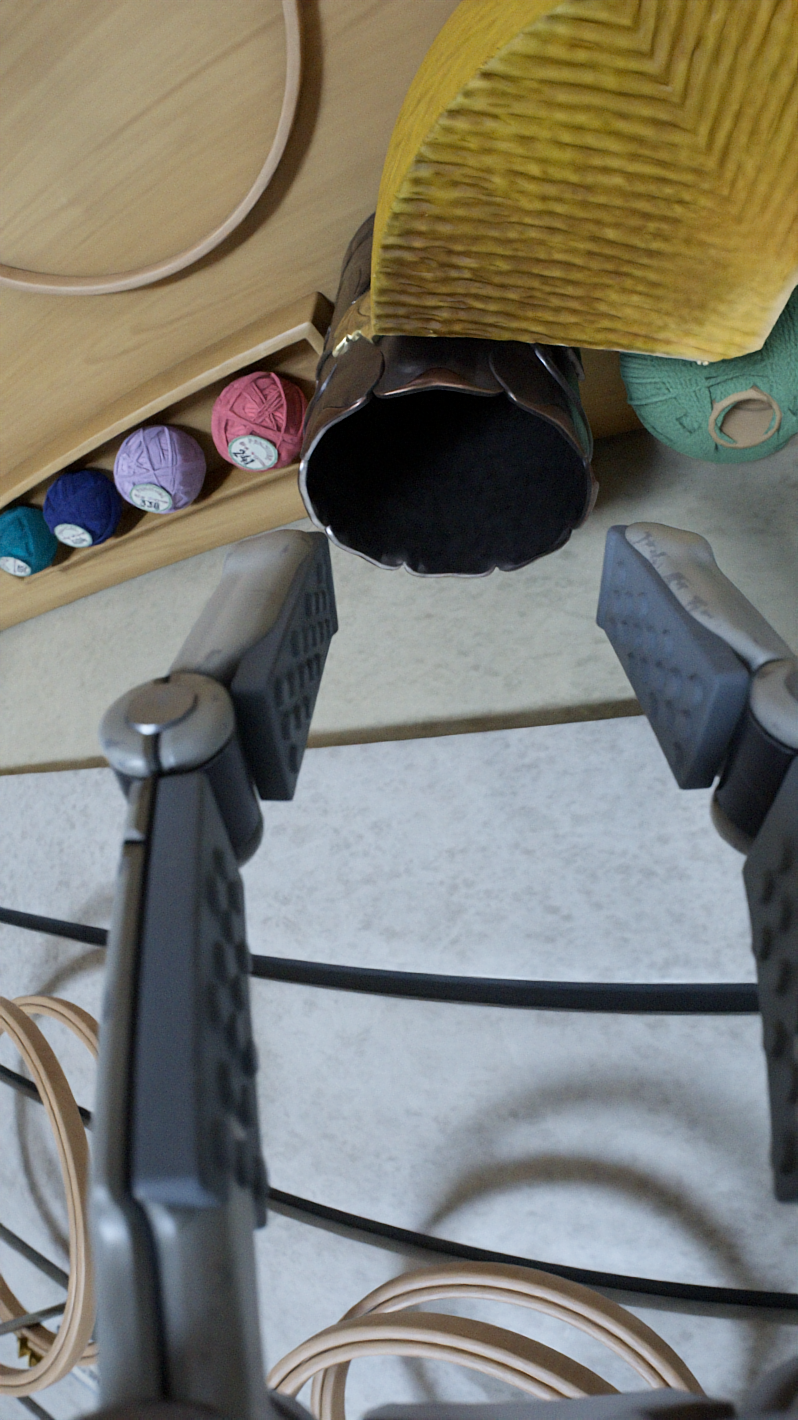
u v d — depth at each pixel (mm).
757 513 241
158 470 275
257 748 59
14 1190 284
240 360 230
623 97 80
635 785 213
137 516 347
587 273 115
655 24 67
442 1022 215
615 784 217
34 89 140
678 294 115
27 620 530
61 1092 199
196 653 60
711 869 191
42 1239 262
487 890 226
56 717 443
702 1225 149
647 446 279
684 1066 172
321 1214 215
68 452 284
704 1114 163
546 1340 153
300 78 139
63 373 261
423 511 222
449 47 93
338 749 281
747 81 72
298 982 257
